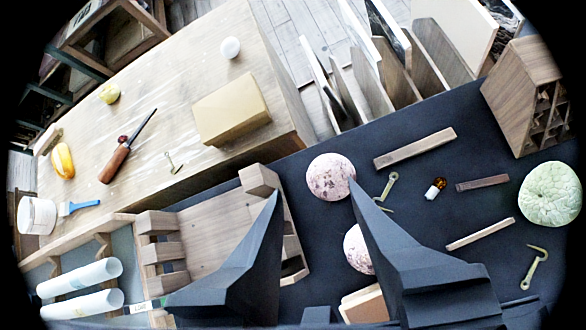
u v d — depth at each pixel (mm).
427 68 744
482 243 391
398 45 679
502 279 371
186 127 628
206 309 89
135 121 696
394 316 102
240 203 525
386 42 767
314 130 1106
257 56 602
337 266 457
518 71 311
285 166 525
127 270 607
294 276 390
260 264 116
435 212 423
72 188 743
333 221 474
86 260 664
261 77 586
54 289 593
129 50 1885
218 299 86
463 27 600
